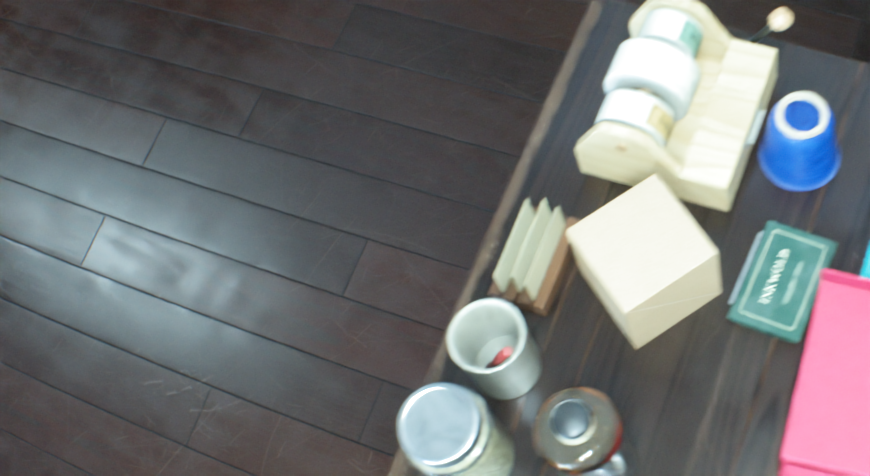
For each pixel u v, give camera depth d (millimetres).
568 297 1124
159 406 2042
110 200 2224
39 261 2172
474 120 2271
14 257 2177
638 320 1043
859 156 1179
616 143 1092
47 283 2151
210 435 2018
